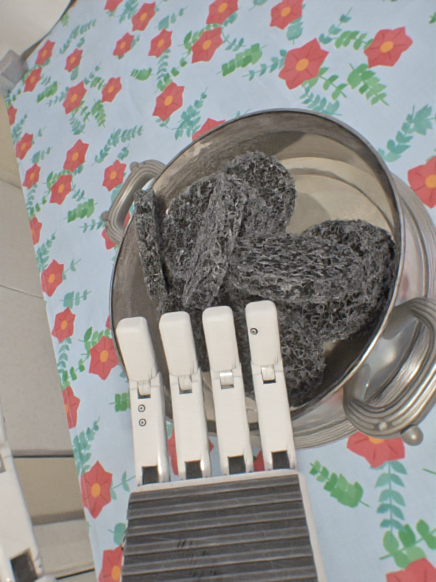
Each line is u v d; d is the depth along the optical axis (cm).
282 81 41.3
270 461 21.6
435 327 22.3
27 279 86.9
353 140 28.0
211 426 28.2
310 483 30.3
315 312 29.6
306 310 29.5
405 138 33.3
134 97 53.1
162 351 37.1
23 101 68.2
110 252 47.9
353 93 36.8
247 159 34.5
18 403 69.1
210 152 35.4
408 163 32.6
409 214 30.5
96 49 60.7
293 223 35.3
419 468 27.1
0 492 18.7
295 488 19.7
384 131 34.3
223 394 22.5
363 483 28.5
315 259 25.4
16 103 69.3
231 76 45.1
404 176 32.5
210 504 19.5
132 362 22.2
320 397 24.9
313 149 33.8
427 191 31.3
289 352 28.4
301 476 20.8
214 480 20.7
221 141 34.7
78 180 54.8
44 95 65.2
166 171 36.2
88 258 49.7
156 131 49.2
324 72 38.9
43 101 64.8
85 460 41.9
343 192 33.7
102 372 43.8
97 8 63.5
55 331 49.4
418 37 34.9
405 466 27.5
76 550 59.4
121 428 40.5
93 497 40.2
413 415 21.8
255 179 33.8
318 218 34.2
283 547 18.0
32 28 69.0
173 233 33.4
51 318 50.4
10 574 17.9
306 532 18.1
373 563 27.1
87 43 62.4
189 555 18.2
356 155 28.5
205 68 47.6
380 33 36.9
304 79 39.9
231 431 22.1
